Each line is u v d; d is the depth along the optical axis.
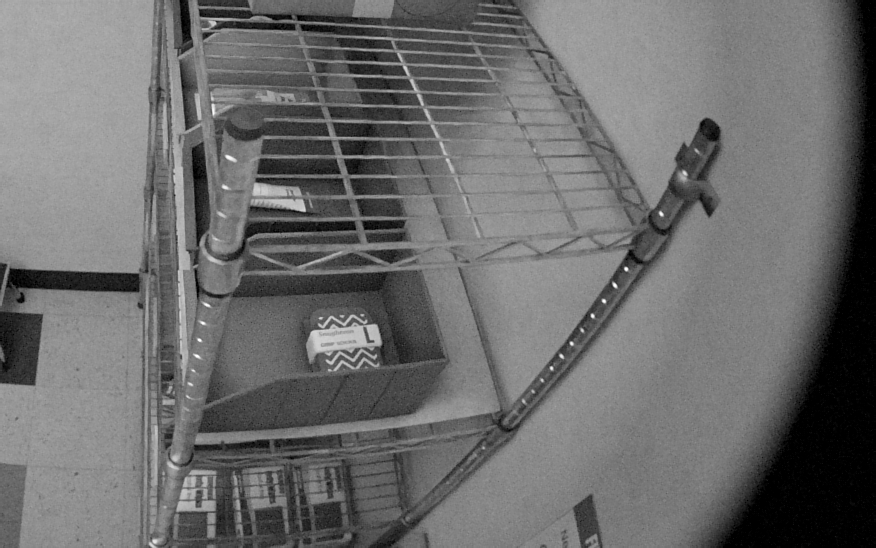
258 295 0.911
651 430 0.454
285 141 1.043
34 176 2.217
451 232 1.031
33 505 1.870
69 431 2.087
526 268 0.780
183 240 1.000
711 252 0.422
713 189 0.427
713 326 0.399
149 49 1.914
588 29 0.659
